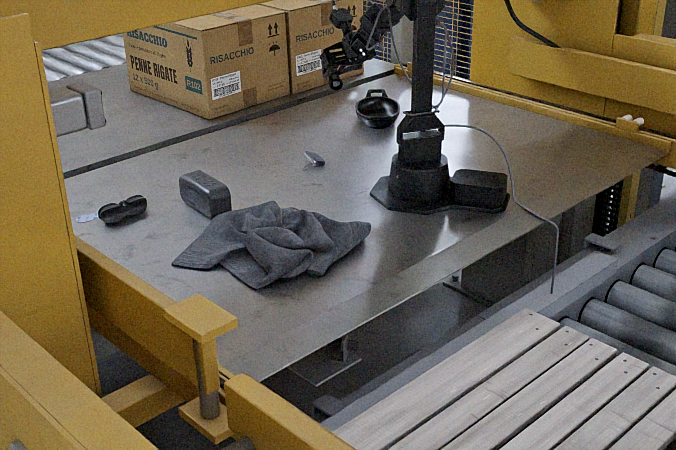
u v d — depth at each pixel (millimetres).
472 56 2648
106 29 1636
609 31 2288
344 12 2161
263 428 1074
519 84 2555
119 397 1392
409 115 1833
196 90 2373
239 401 1097
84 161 2132
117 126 2351
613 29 2278
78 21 1592
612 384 1532
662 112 2255
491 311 1925
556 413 1464
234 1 1819
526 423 1454
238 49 2374
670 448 1515
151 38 2449
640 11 2273
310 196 1938
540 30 2442
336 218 1838
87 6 1595
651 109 2275
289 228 1729
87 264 1365
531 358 1605
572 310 1987
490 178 1875
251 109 2451
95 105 1437
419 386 1536
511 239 1757
